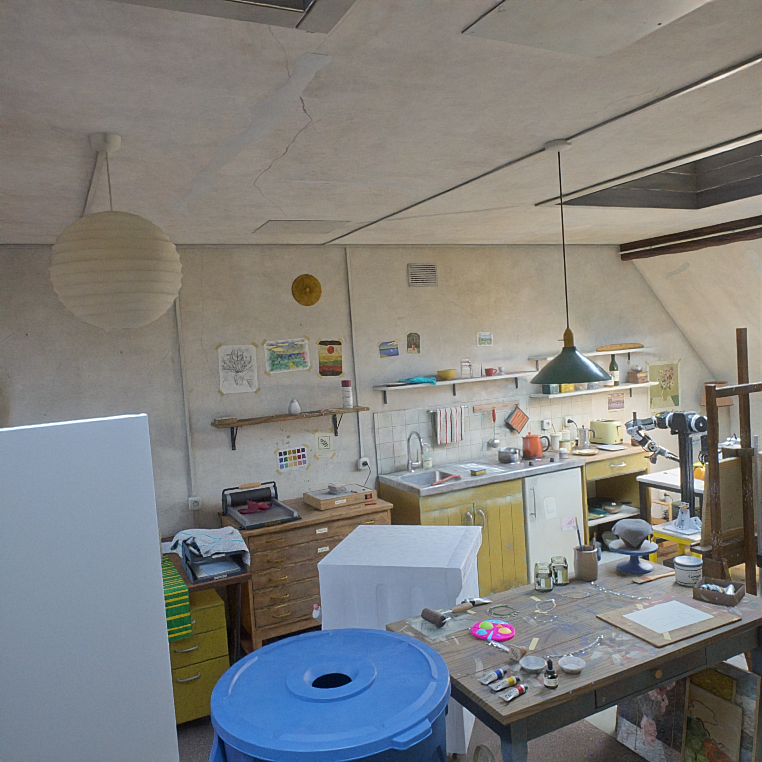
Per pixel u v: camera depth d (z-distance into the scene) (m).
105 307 1.908
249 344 4.280
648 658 2.178
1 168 2.259
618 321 5.697
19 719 0.848
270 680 1.992
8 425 3.689
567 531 4.735
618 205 3.746
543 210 3.790
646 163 2.837
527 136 2.318
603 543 5.429
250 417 4.293
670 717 2.740
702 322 5.772
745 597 2.595
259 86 1.709
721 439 6.317
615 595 2.702
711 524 2.905
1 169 2.270
